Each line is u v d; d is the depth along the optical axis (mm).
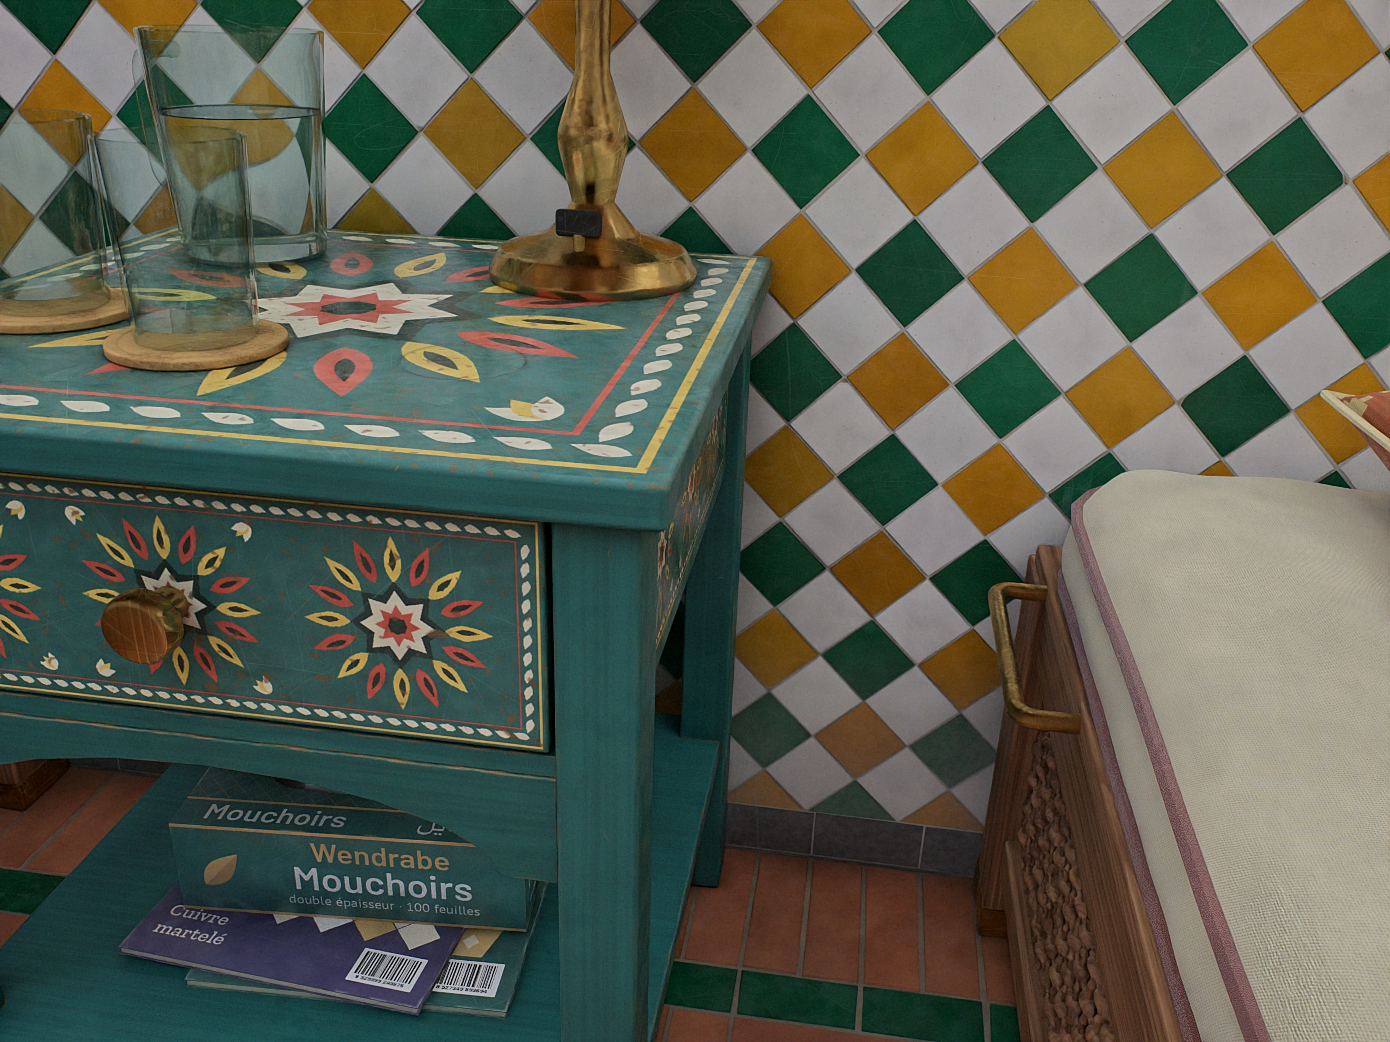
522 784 562
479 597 522
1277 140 817
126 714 582
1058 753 796
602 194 767
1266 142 820
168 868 846
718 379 611
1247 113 813
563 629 519
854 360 923
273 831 763
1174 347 883
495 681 538
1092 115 828
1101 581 730
